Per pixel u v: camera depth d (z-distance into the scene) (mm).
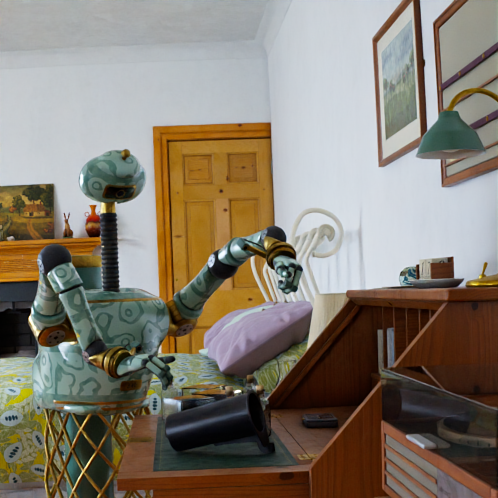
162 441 1793
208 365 3709
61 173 5777
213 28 5356
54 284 1908
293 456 1576
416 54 2315
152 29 5332
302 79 4365
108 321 2136
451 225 2161
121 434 3217
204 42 5649
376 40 2771
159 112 5758
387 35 2646
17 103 5758
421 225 2425
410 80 2427
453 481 852
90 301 2145
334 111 3589
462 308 1412
